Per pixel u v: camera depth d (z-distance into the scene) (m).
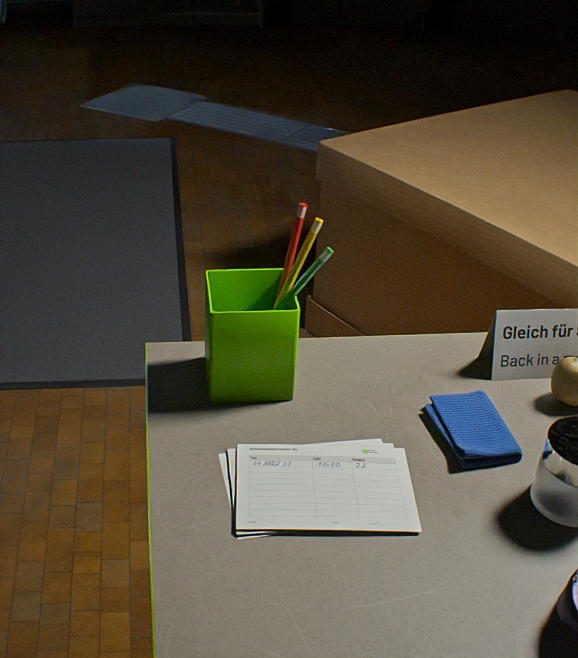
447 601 0.632
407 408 0.834
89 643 1.463
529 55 5.254
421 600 0.633
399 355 0.911
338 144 2.078
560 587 0.646
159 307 2.420
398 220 1.969
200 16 5.350
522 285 1.742
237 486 0.723
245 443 0.778
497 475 0.757
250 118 3.831
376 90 4.321
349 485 0.730
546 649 0.595
